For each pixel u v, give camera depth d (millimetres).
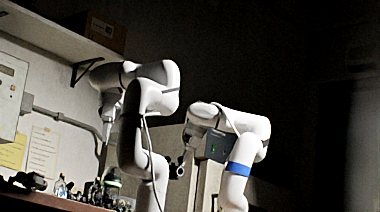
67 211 2045
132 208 2455
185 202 2676
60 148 2931
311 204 4248
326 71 4469
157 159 1892
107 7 3236
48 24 2650
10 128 2546
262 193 2954
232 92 3917
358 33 4395
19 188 1920
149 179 1895
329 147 4285
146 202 1864
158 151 2857
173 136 2826
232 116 2413
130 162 1826
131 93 1884
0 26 2723
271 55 4271
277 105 4260
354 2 4487
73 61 3018
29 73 2851
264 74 4188
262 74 4171
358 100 4249
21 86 2605
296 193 4315
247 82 4041
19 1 2675
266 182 2987
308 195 4281
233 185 2250
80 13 2887
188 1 3704
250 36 4118
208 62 3778
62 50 2902
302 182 4338
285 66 4382
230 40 3958
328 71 4459
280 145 4236
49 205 1992
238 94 3959
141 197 1875
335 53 4465
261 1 4252
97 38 2868
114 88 2118
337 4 4571
